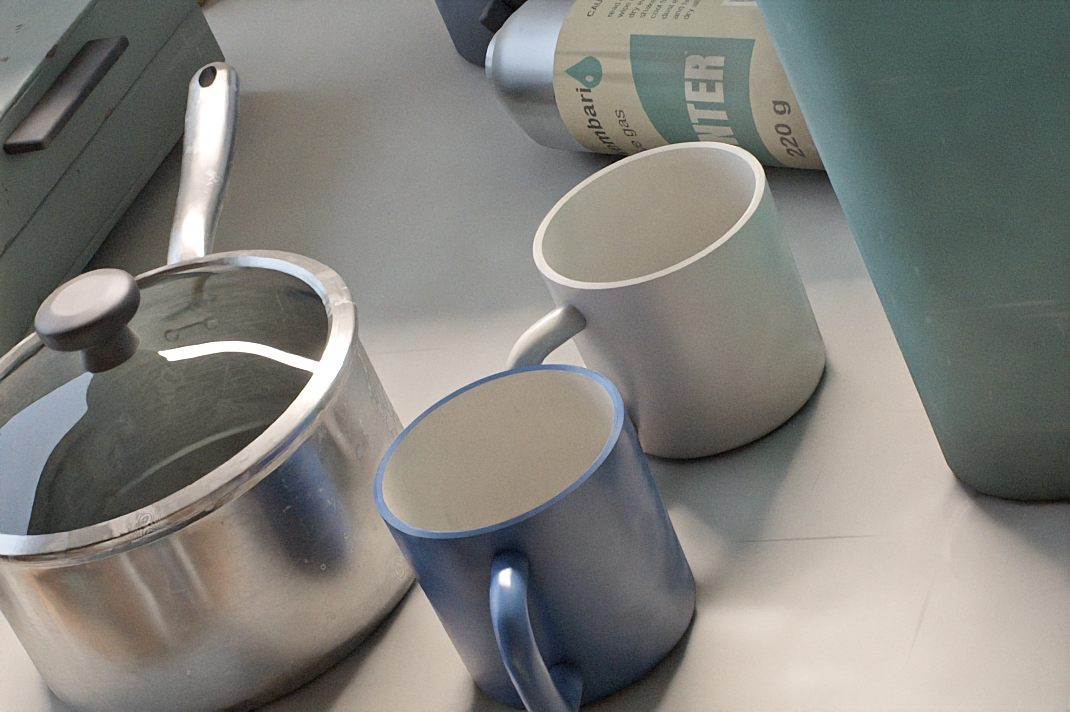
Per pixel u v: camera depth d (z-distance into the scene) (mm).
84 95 1185
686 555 925
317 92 1299
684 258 1004
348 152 1240
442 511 911
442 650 931
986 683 824
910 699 830
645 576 868
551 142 1140
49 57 1201
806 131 1039
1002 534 875
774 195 1083
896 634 856
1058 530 866
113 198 1237
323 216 1201
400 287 1130
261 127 1292
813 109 817
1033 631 834
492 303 1095
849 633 864
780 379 951
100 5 1235
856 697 840
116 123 1242
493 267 1116
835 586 884
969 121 791
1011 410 857
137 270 1224
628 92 1088
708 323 929
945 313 841
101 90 1231
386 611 954
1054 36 762
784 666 863
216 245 1216
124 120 1248
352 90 1288
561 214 975
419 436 900
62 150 1205
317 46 1339
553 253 969
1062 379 842
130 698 940
